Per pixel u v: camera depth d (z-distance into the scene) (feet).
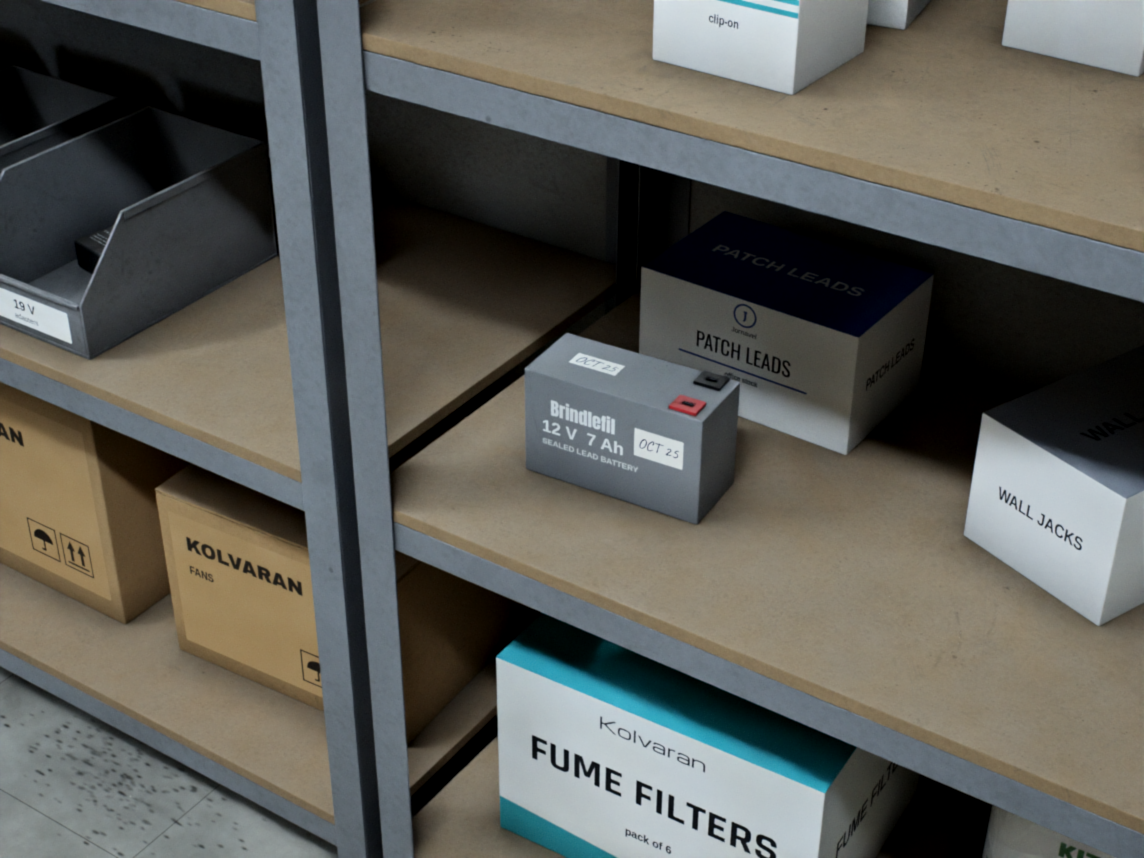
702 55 3.479
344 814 5.102
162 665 5.723
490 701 5.583
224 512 5.336
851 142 3.207
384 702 4.731
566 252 5.540
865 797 4.711
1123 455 3.920
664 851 4.773
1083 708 3.739
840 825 4.564
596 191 5.393
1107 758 3.610
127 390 4.818
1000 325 4.806
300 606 5.335
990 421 4.060
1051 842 4.339
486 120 3.599
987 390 4.842
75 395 4.912
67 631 5.868
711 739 4.498
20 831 5.627
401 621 5.147
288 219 4.064
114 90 6.460
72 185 5.344
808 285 4.600
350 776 4.992
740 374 4.652
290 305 4.200
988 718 3.710
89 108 5.506
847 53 3.537
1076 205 2.985
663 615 3.998
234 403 4.763
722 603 4.036
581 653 4.784
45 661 5.738
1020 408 4.087
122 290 4.975
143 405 4.752
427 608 5.264
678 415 4.158
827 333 4.421
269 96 3.914
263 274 5.402
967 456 4.562
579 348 4.418
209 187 5.148
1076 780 3.555
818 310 4.485
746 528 4.286
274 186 4.040
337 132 3.845
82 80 6.538
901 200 3.136
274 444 4.592
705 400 4.210
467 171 5.657
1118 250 2.945
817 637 3.934
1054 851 4.347
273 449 4.572
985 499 4.158
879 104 3.362
